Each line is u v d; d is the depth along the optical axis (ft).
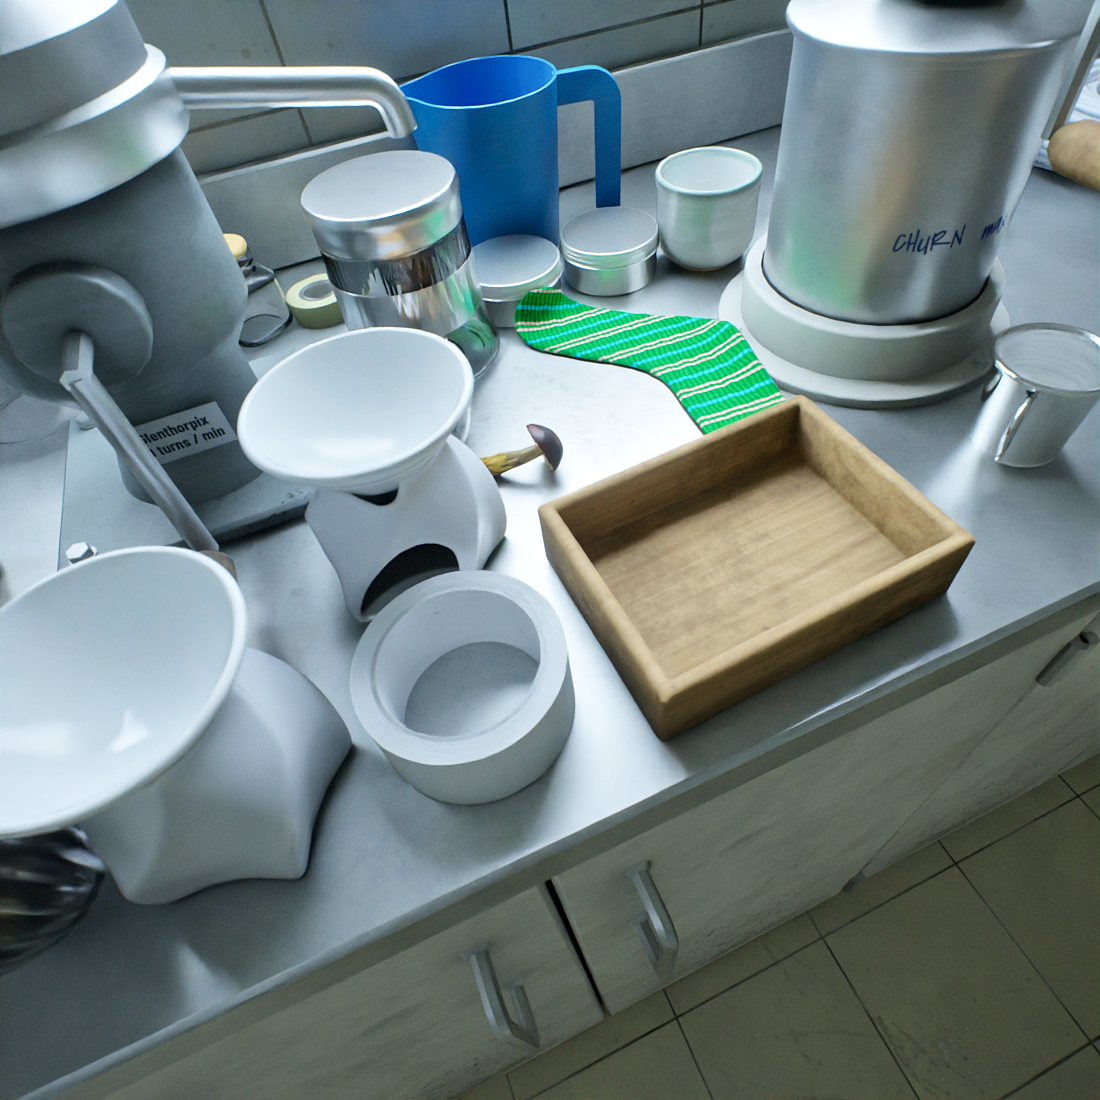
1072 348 1.307
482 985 1.199
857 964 3.295
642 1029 3.216
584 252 1.808
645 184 2.298
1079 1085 2.947
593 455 1.499
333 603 1.311
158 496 1.141
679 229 1.808
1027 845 3.549
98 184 0.971
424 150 1.855
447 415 1.071
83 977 0.945
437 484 1.114
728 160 1.870
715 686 1.005
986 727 1.735
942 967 3.256
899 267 1.356
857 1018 3.165
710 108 2.342
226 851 0.876
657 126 2.313
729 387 1.579
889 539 1.243
